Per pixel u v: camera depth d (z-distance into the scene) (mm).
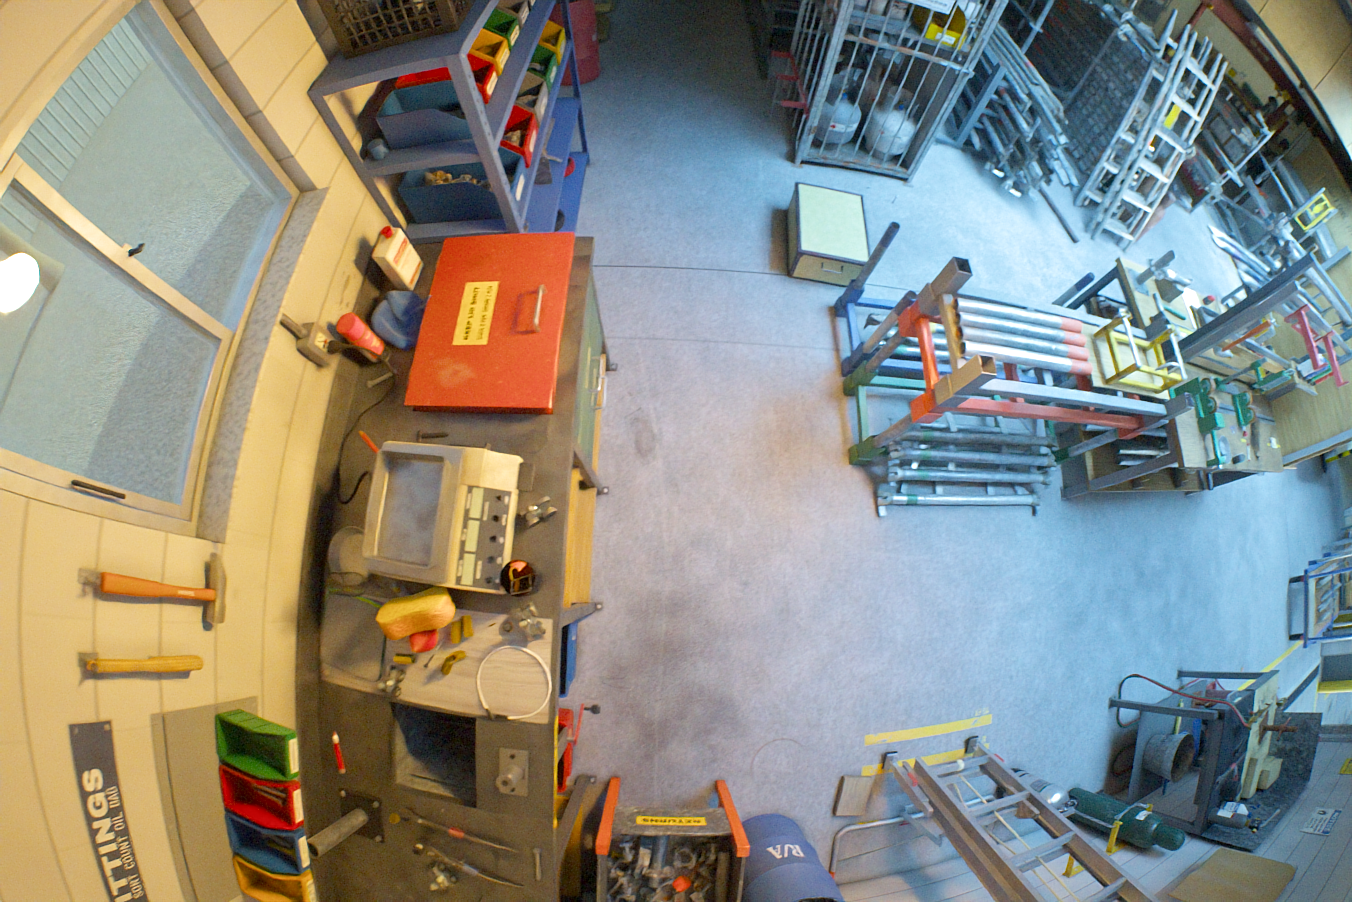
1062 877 1090
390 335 1255
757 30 3023
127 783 376
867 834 1653
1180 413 1182
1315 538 1817
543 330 1240
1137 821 1053
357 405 1246
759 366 2245
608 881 1383
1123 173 2083
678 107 2762
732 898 1221
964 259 1241
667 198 2526
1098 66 2113
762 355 2260
